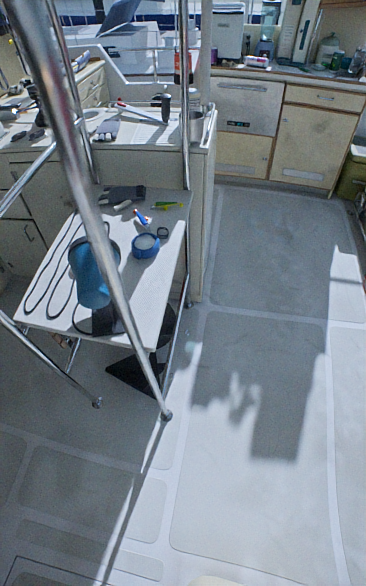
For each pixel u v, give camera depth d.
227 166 2.094
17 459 1.120
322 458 1.101
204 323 1.538
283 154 1.917
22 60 1.651
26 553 0.928
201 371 1.381
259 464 1.110
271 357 1.408
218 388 1.328
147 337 0.650
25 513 0.998
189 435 1.201
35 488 1.052
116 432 1.212
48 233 1.334
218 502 1.025
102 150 0.934
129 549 0.930
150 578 0.880
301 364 1.376
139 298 0.712
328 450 1.121
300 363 1.380
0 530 0.968
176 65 1.846
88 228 0.306
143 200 0.918
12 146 0.973
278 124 1.742
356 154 1.815
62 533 0.959
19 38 0.158
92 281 0.547
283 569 0.885
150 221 0.874
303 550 0.912
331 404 1.245
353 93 1.460
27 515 0.994
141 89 2.161
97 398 1.278
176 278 1.469
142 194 0.918
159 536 0.955
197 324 1.534
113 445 1.176
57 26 0.597
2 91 1.587
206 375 1.368
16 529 0.968
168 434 1.206
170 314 1.418
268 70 1.481
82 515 0.997
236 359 1.411
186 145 0.833
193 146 0.878
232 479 1.079
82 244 0.578
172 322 1.425
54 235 1.339
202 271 1.385
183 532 0.961
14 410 1.256
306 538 0.932
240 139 1.897
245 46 1.726
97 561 0.909
